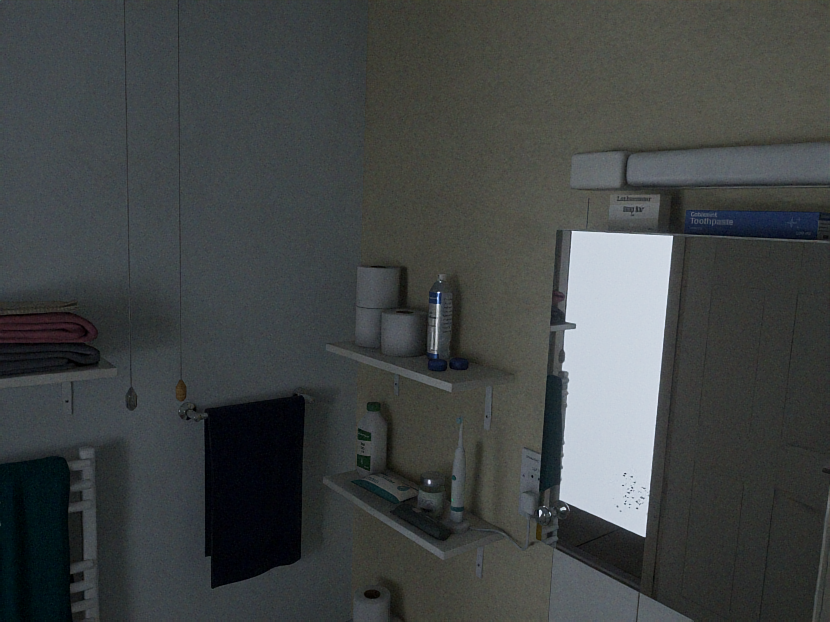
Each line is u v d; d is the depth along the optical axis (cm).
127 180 135.0
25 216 137.3
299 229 175.4
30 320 123.8
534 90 135.9
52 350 126.7
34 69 134.8
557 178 132.5
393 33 171.1
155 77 148.9
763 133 101.5
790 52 97.9
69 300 144.3
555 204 133.3
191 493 166.9
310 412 184.8
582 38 126.1
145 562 162.1
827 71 94.3
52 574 139.8
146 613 164.0
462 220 154.7
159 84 149.7
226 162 161.2
